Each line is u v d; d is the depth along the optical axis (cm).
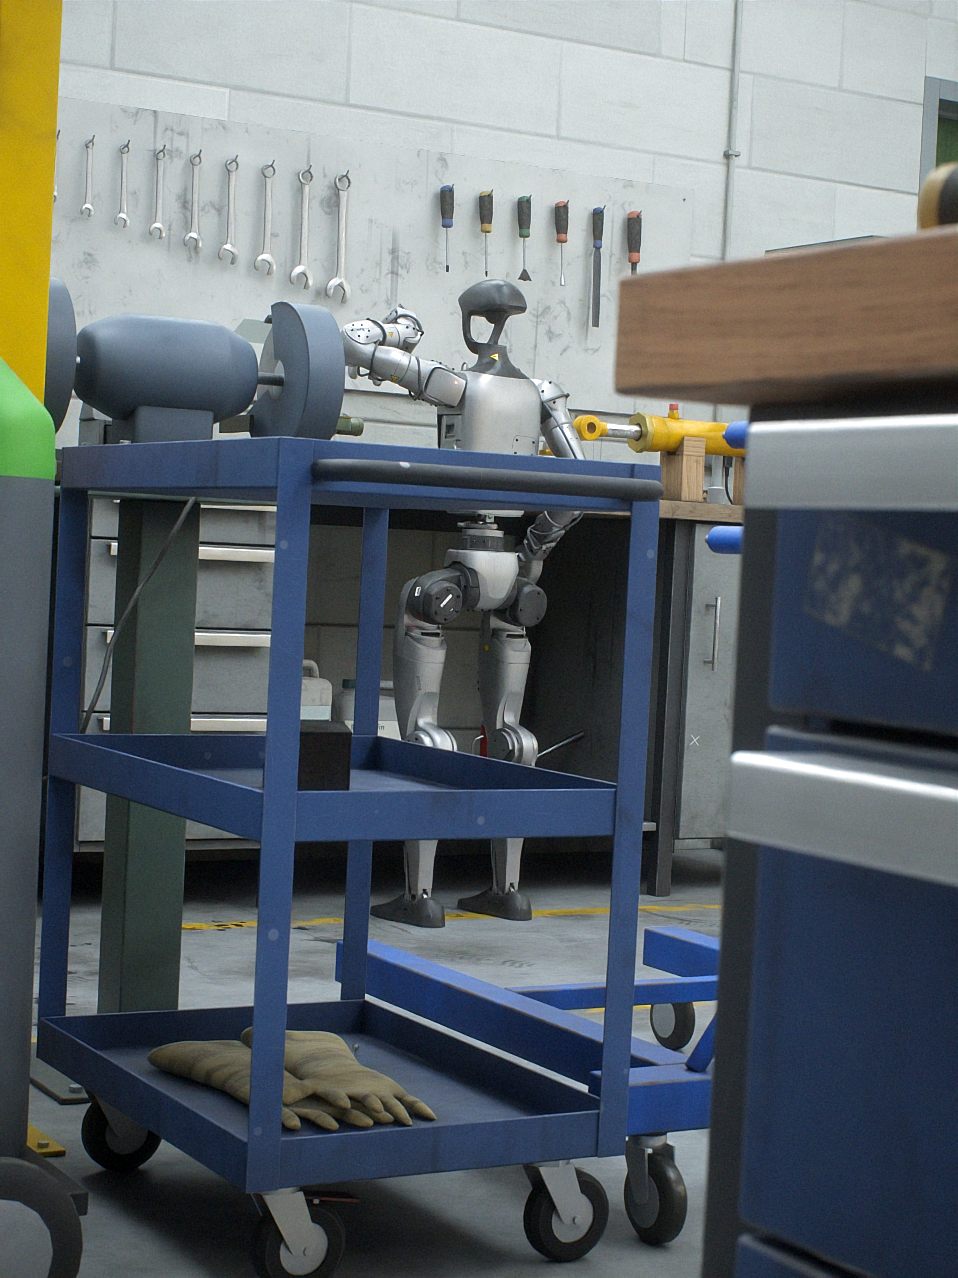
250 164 541.5
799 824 64.2
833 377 65.4
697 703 526.9
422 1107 254.0
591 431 512.5
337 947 336.5
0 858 223.4
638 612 241.9
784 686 70.5
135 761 250.9
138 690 321.3
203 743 284.4
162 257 532.0
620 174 594.7
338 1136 228.2
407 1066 279.7
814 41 622.9
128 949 322.7
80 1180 270.7
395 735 537.0
